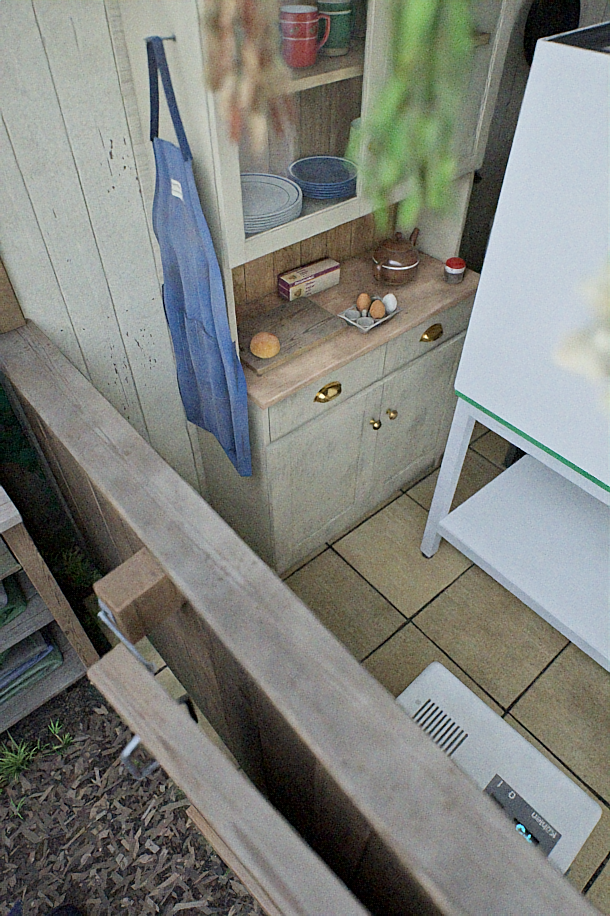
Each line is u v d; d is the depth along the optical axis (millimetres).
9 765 1615
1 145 1118
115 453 1047
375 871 931
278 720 946
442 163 423
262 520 1852
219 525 937
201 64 1007
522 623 1966
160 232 1319
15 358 1237
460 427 1664
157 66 1054
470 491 2363
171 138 1191
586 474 1388
